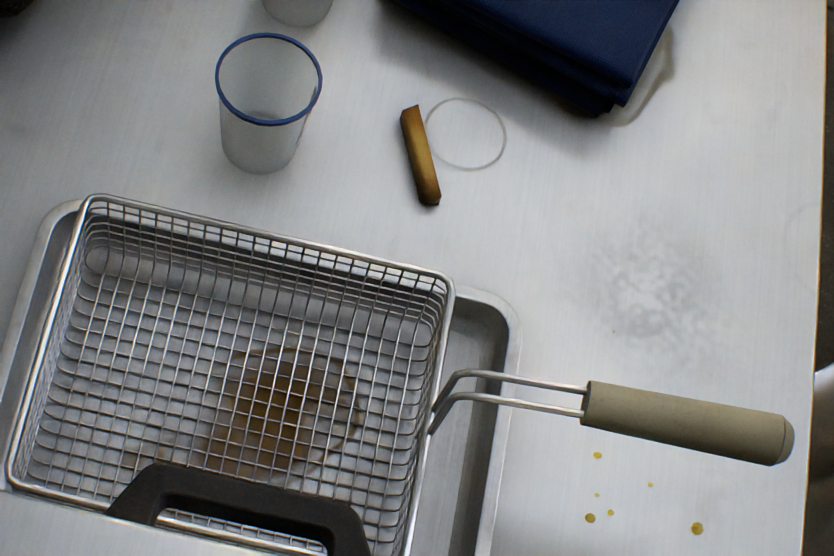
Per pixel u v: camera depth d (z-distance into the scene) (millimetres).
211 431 819
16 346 802
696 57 993
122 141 894
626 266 914
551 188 929
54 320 759
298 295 867
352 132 923
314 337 855
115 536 578
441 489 830
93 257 856
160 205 880
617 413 707
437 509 825
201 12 943
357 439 832
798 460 877
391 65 949
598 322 894
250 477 814
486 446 831
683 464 863
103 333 833
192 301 854
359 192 906
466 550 808
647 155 952
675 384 885
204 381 835
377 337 861
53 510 578
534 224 916
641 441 866
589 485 849
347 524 649
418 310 848
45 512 577
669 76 981
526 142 941
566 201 927
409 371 858
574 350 884
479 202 916
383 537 813
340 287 866
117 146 892
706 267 923
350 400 844
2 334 829
